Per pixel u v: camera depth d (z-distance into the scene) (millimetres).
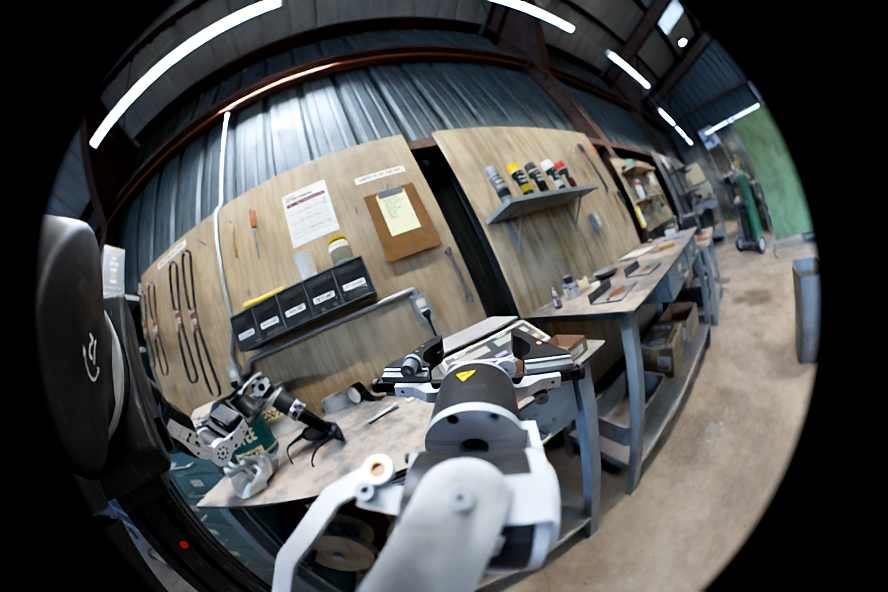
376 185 908
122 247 662
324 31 1026
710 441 323
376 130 1160
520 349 218
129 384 55
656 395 641
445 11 1160
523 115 1413
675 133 2439
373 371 856
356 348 850
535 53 1270
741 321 538
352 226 878
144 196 734
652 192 1233
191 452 186
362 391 733
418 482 64
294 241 827
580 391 419
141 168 558
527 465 62
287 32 849
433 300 918
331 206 865
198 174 899
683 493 265
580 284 916
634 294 513
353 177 891
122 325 61
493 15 1147
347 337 847
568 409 410
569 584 261
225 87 917
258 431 456
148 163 614
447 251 944
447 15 1231
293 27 817
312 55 1106
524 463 64
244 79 960
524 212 994
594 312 578
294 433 607
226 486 296
